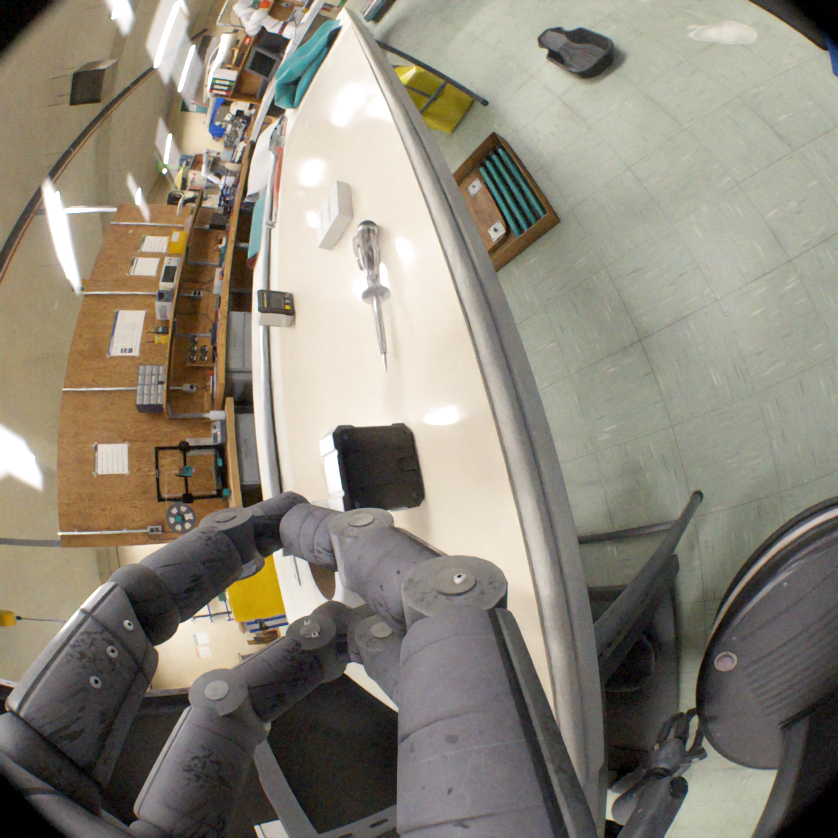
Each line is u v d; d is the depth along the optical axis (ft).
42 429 7.998
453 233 0.699
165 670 12.201
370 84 1.015
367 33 1.389
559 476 0.611
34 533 6.210
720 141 1.421
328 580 0.973
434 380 0.713
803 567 0.818
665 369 2.227
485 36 3.213
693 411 2.047
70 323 10.453
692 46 1.116
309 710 1.678
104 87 3.379
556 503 0.578
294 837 0.414
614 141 2.239
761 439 1.593
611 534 1.921
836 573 0.625
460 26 3.606
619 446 2.569
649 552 2.283
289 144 2.281
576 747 0.405
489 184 3.460
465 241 0.725
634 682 1.649
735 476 1.752
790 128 0.793
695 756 0.783
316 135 1.578
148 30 4.590
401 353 0.812
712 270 1.812
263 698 0.231
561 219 2.878
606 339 2.640
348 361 1.058
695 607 1.863
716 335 1.860
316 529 0.313
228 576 0.273
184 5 5.473
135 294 6.916
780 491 1.437
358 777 1.562
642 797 0.657
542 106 2.786
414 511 0.780
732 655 1.026
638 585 0.968
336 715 1.756
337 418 1.134
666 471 2.223
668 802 0.507
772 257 1.375
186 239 7.338
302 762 1.438
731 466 1.784
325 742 1.608
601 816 0.775
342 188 1.061
